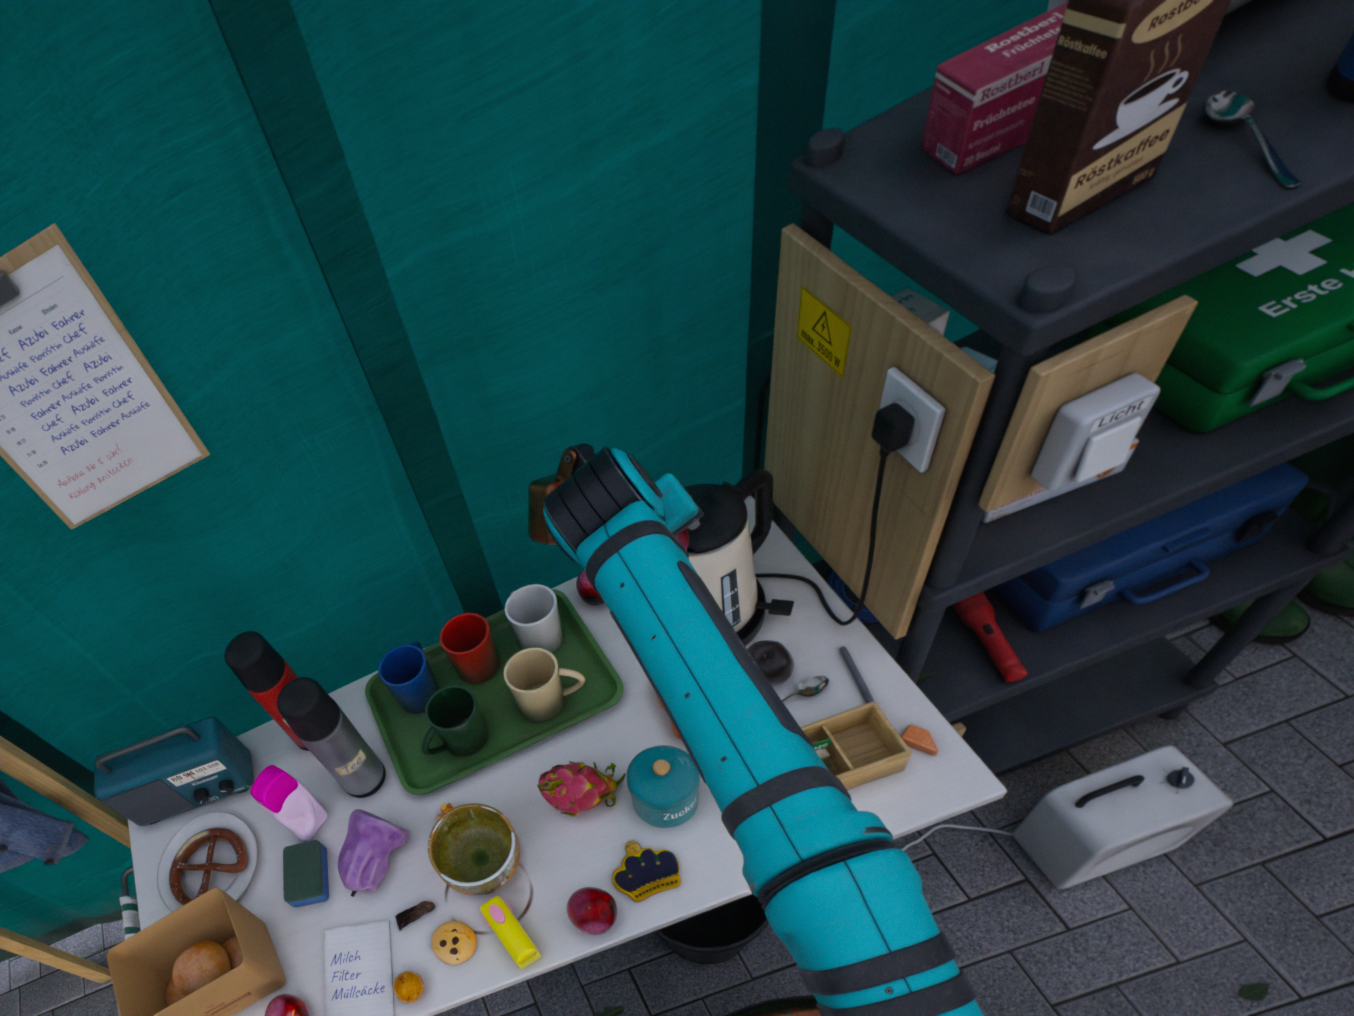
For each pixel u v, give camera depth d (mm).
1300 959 1370
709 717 559
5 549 1236
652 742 1168
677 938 1745
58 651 1422
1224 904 1440
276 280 1015
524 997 1812
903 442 856
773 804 513
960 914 1580
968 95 740
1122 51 603
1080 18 611
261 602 1418
